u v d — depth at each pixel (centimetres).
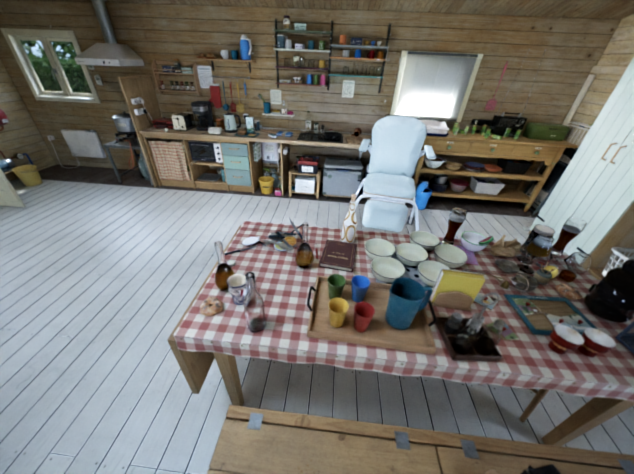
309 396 151.1
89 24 323.5
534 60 301.0
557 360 92.6
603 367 91.0
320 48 305.3
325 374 161.9
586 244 237.4
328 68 314.3
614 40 279.9
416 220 243.4
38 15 323.2
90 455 125.0
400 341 96.0
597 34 283.2
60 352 167.1
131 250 256.2
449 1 264.7
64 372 156.8
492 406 150.0
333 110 351.7
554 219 273.8
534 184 359.6
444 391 155.9
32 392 147.0
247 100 355.2
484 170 345.8
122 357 165.9
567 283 126.7
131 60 321.5
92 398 145.6
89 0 307.9
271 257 134.9
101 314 192.5
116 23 320.2
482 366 89.8
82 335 177.7
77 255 247.0
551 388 91.0
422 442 96.6
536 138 321.4
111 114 383.8
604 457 94.4
